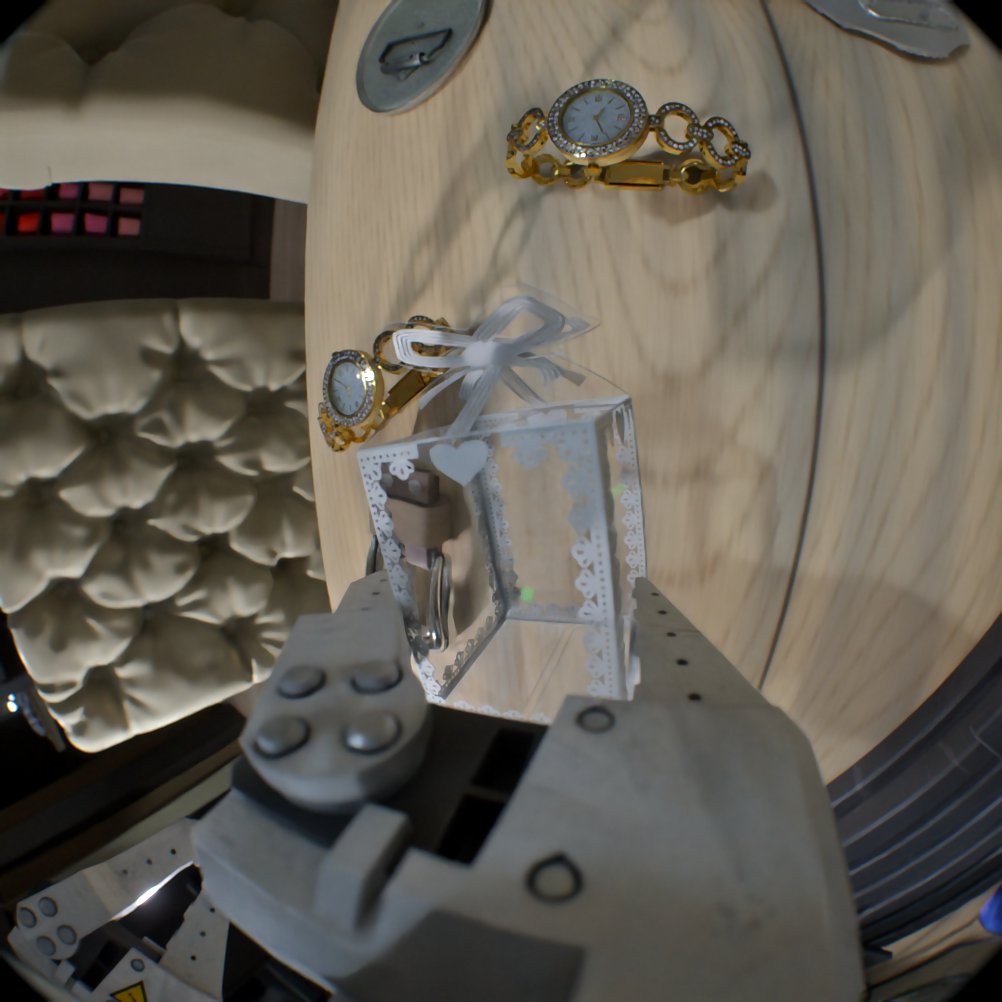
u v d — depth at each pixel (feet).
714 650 0.213
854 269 0.308
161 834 0.279
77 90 0.259
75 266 2.294
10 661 3.096
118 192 2.410
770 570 0.431
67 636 0.955
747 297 0.377
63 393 0.903
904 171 0.235
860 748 0.396
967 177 0.188
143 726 1.151
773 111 0.288
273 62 0.514
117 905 0.176
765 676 0.455
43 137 0.275
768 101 0.286
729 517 0.443
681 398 0.440
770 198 0.330
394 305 0.590
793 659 0.433
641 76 0.342
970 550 0.295
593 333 0.469
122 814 4.907
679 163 0.364
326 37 0.580
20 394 0.833
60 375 0.882
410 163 0.517
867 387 0.335
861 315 0.319
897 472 0.335
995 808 0.187
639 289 0.430
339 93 0.540
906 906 0.254
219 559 1.523
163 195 2.747
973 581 0.296
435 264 0.542
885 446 0.337
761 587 0.439
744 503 0.431
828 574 0.396
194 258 3.419
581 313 0.469
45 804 4.068
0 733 5.135
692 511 0.463
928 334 0.282
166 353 1.196
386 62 0.451
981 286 0.227
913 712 0.346
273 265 4.284
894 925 0.255
